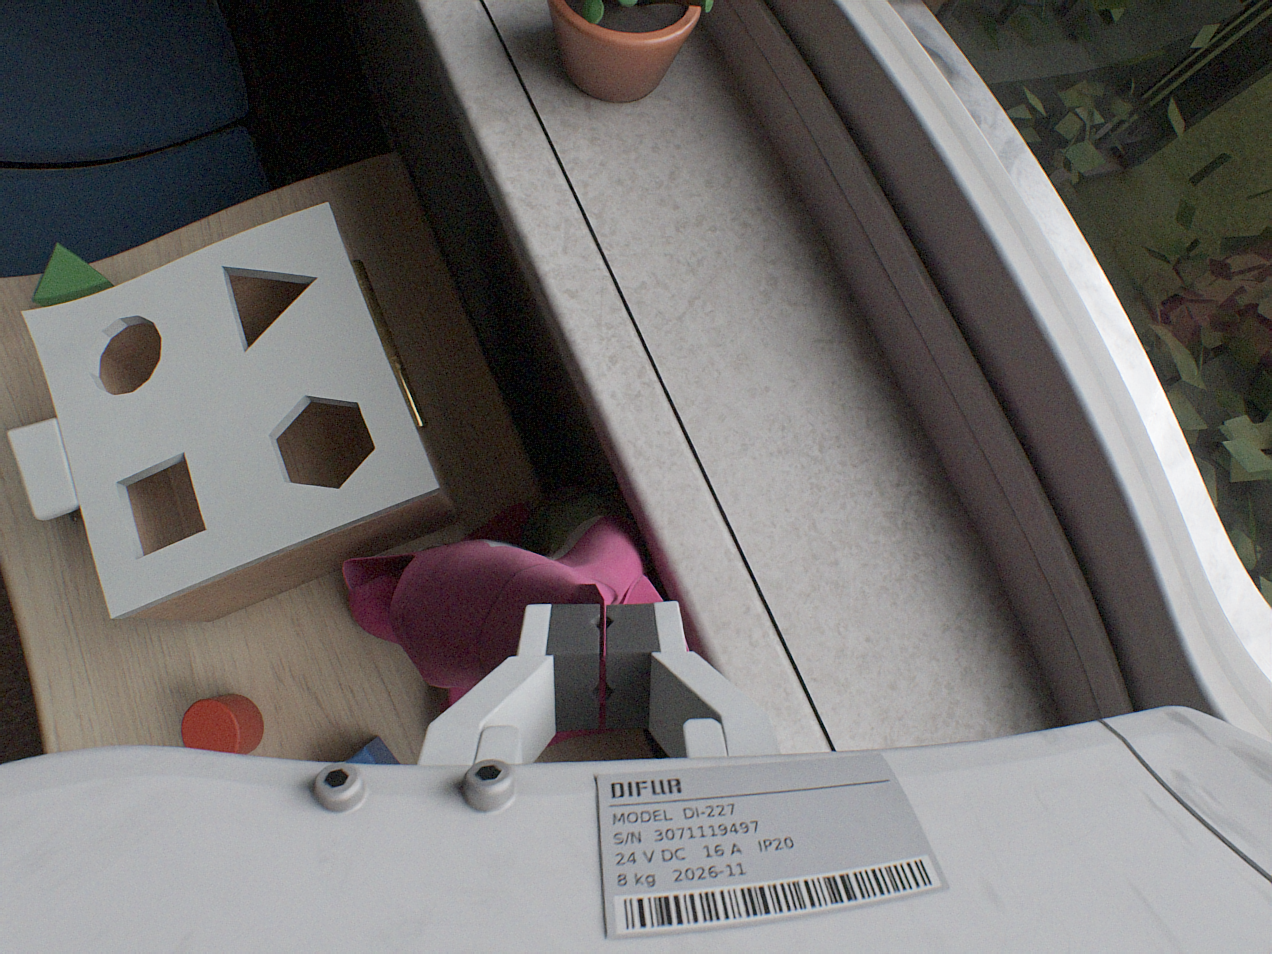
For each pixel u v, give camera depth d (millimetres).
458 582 241
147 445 306
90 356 310
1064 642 245
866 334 286
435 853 71
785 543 257
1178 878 68
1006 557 261
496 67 287
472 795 76
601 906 66
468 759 93
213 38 649
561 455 663
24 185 613
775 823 76
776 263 287
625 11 257
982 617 264
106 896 64
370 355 336
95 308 315
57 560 384
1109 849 70
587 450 504
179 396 314
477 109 280
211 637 393
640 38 249
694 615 246
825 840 74
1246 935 66
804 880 69
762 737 99
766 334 278
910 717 250
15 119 599
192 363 319
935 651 257
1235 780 80
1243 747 84
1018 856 70
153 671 380
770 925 65
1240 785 79
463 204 619
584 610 128
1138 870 68
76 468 296
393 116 1002
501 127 280
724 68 307
